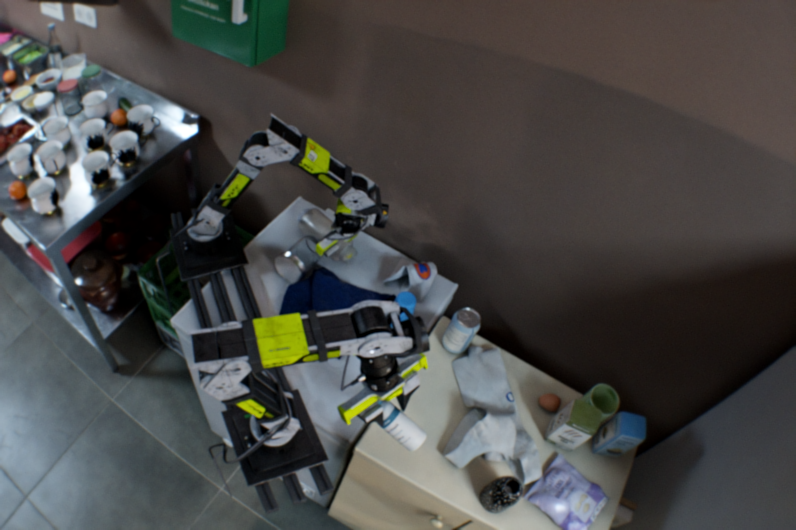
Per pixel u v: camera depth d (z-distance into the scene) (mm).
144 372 2010
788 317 992
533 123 1094
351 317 792
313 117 1430
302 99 1404
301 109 1432
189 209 2156
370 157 1422
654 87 882
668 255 1109
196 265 1304
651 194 1039
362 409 874
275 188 1738
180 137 1658
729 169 889
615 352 1405
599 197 1123
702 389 1299
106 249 2040
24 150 1426
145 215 2271
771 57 692
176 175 2032
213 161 1826
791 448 794
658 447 1474
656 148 964
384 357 820
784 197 841
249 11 1102
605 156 1047
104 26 1632
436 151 1291
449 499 1014
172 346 2070
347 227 1282
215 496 1760
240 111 1569
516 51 998
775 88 723
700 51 777
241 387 776
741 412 1090
